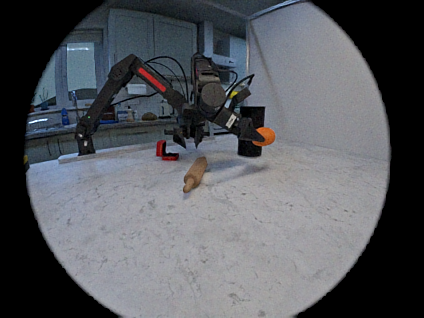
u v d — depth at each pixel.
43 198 0.329
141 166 0.553
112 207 0.319
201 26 2.268
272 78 0.986
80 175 0.471
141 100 2.148
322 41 0.705
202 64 0.559
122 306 0.140
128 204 0.332
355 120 0.667
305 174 0.476
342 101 0.699
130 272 0.184
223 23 2.306
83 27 1.527
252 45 1.052
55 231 0.234
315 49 0.744
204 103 0.387
